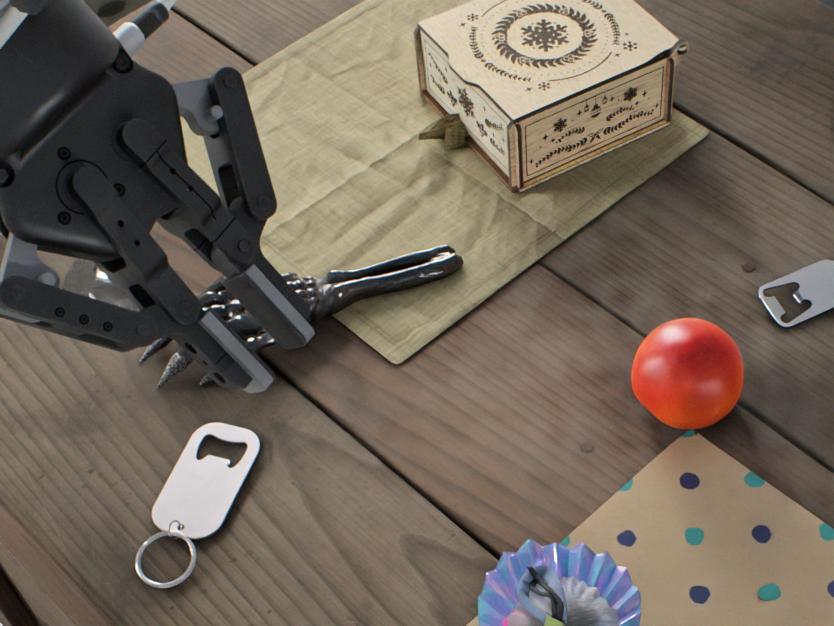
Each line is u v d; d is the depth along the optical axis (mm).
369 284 752
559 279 767
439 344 742
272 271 524
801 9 898
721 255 776
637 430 710
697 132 829
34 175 465
